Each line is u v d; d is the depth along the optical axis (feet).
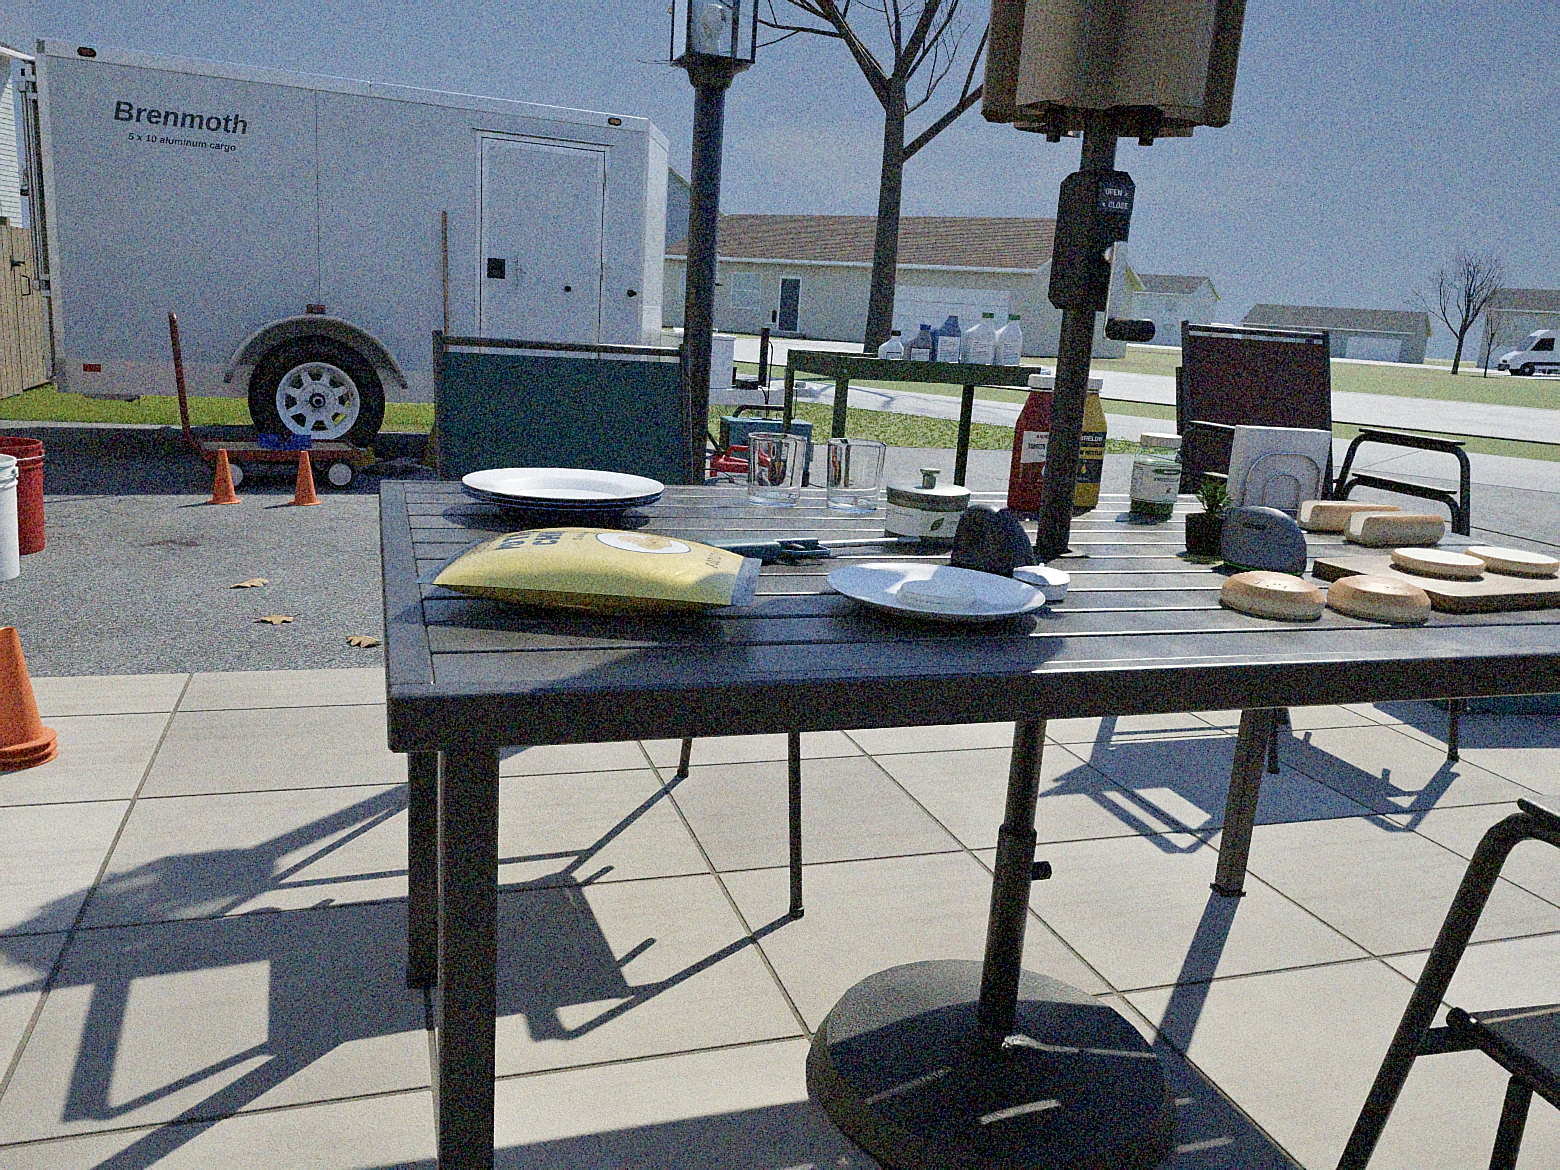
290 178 20.618
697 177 9.658
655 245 24.972
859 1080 4.909
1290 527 4.453
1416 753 9.920
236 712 9.032
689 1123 4.843
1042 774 8.888
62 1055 4.997
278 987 5.578
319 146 20.687
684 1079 5.115
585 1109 4.884
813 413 38.740
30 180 19.329
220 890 6.417
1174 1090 5.267
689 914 6.500
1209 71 4.264
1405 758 9.779
